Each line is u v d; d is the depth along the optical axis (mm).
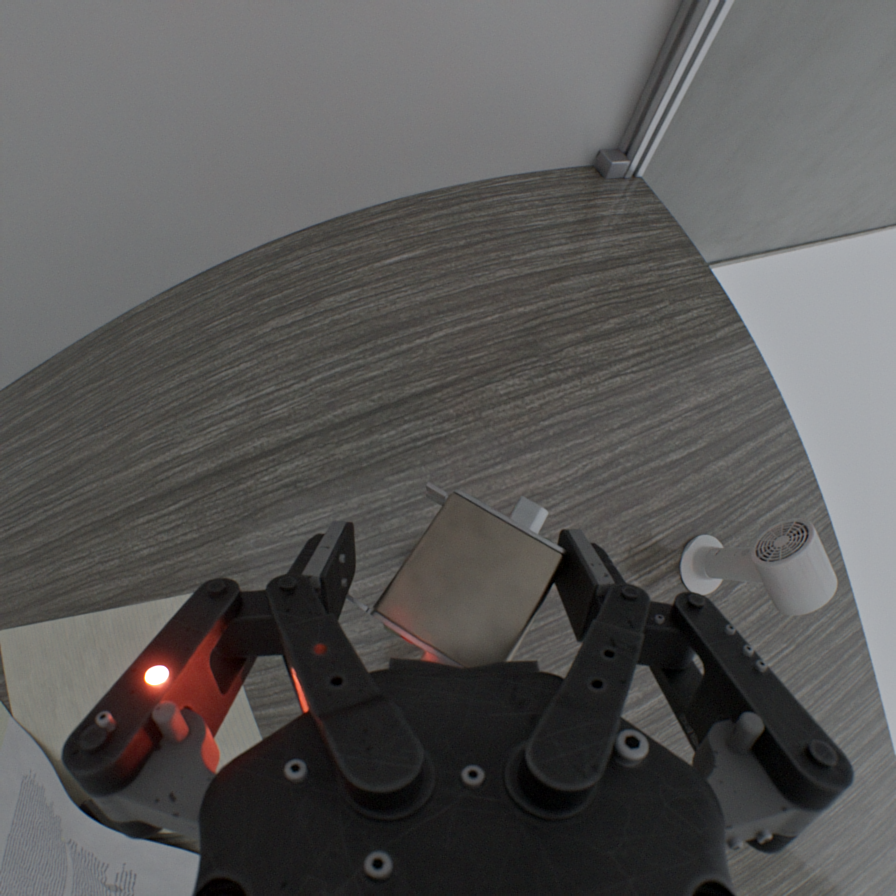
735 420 419
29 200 246
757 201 1021
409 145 404
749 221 1151
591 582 101
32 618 353
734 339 445
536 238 473
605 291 456
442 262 462
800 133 708
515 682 68
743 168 829
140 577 373
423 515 394
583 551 117
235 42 220
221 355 434
